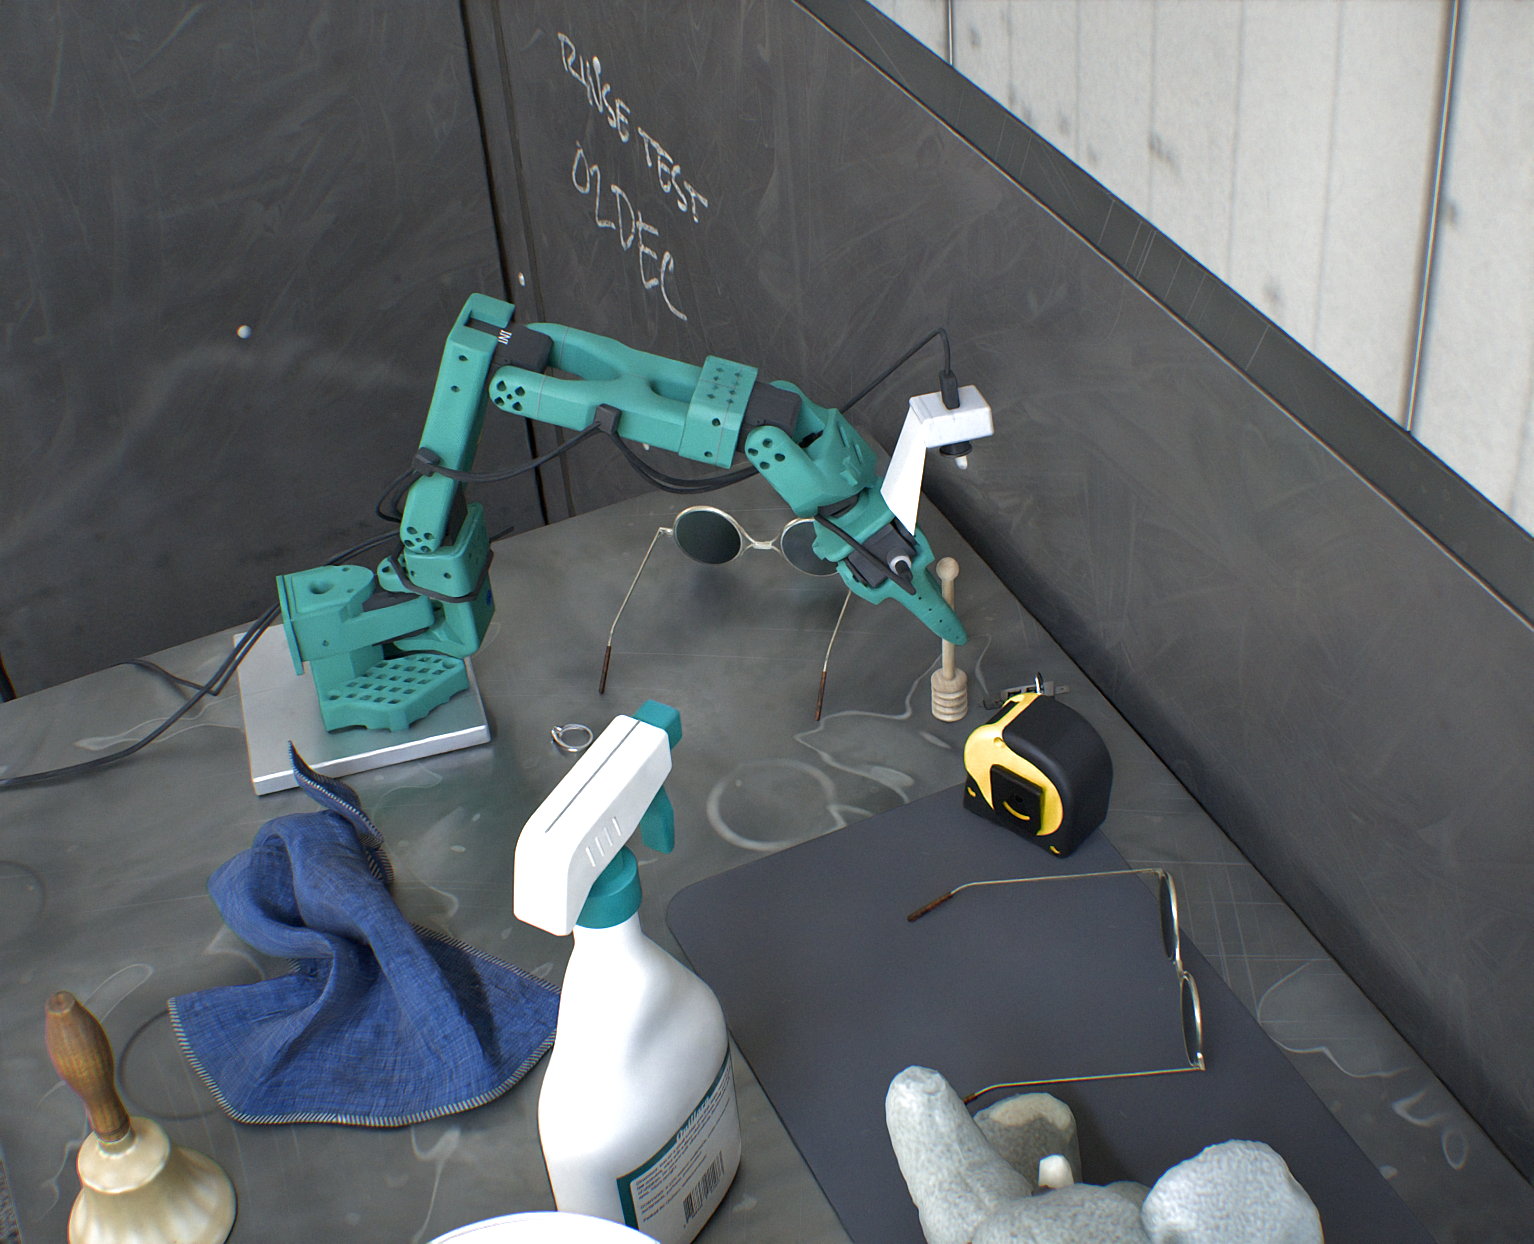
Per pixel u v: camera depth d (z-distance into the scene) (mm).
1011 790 1137
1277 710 1094
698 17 1562
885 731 1246
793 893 1150
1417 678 962
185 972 1135
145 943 1153
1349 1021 1060
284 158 2216
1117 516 1194
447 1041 1059
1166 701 1210
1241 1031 1057
